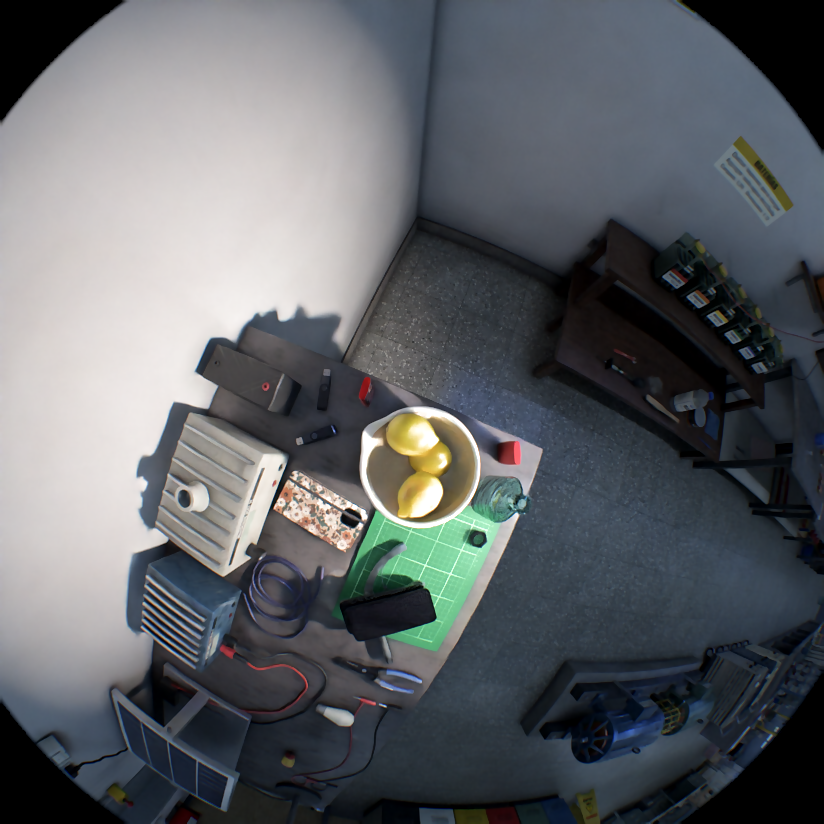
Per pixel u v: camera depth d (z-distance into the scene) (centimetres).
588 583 129.4
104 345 25.2
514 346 145.5
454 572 50.3
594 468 137.9
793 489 114.4
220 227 36.3
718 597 124.0
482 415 140.5
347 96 41.3
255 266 49.9
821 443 50.3
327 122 42.6
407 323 145.9
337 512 50.1
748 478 115.9
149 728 23.0
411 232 145.9
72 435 23.1
